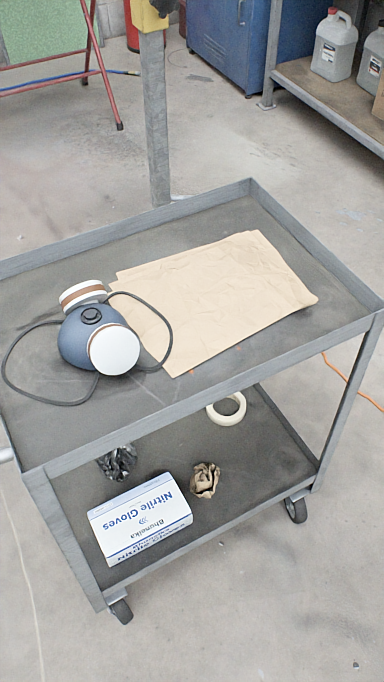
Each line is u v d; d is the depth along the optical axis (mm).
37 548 1466
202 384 850
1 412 820
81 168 2601
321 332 916
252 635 1330
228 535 1485
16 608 1372
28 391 844
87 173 2575
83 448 741
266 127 2826
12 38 3179
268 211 1122
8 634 1335
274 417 1487
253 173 2566
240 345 899
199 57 3351
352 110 2534
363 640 1321
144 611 1366
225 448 1429
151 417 772
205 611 1365
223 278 991
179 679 1273
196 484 1328
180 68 3259
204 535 1244
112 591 1197
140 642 1322
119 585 1193
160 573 1423
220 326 919
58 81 2642
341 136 2766
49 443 786
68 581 1412
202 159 2643
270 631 1335
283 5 2719
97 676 1277
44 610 1369
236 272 1000
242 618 1354
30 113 2934
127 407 824
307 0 2765
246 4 2684
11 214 2381
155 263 1024
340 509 1529
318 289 980
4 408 825
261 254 1031
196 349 887
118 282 989
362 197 2442
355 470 1604
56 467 741
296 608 1368
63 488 1361
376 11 2850
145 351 893
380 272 2135
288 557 1447
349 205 2406
